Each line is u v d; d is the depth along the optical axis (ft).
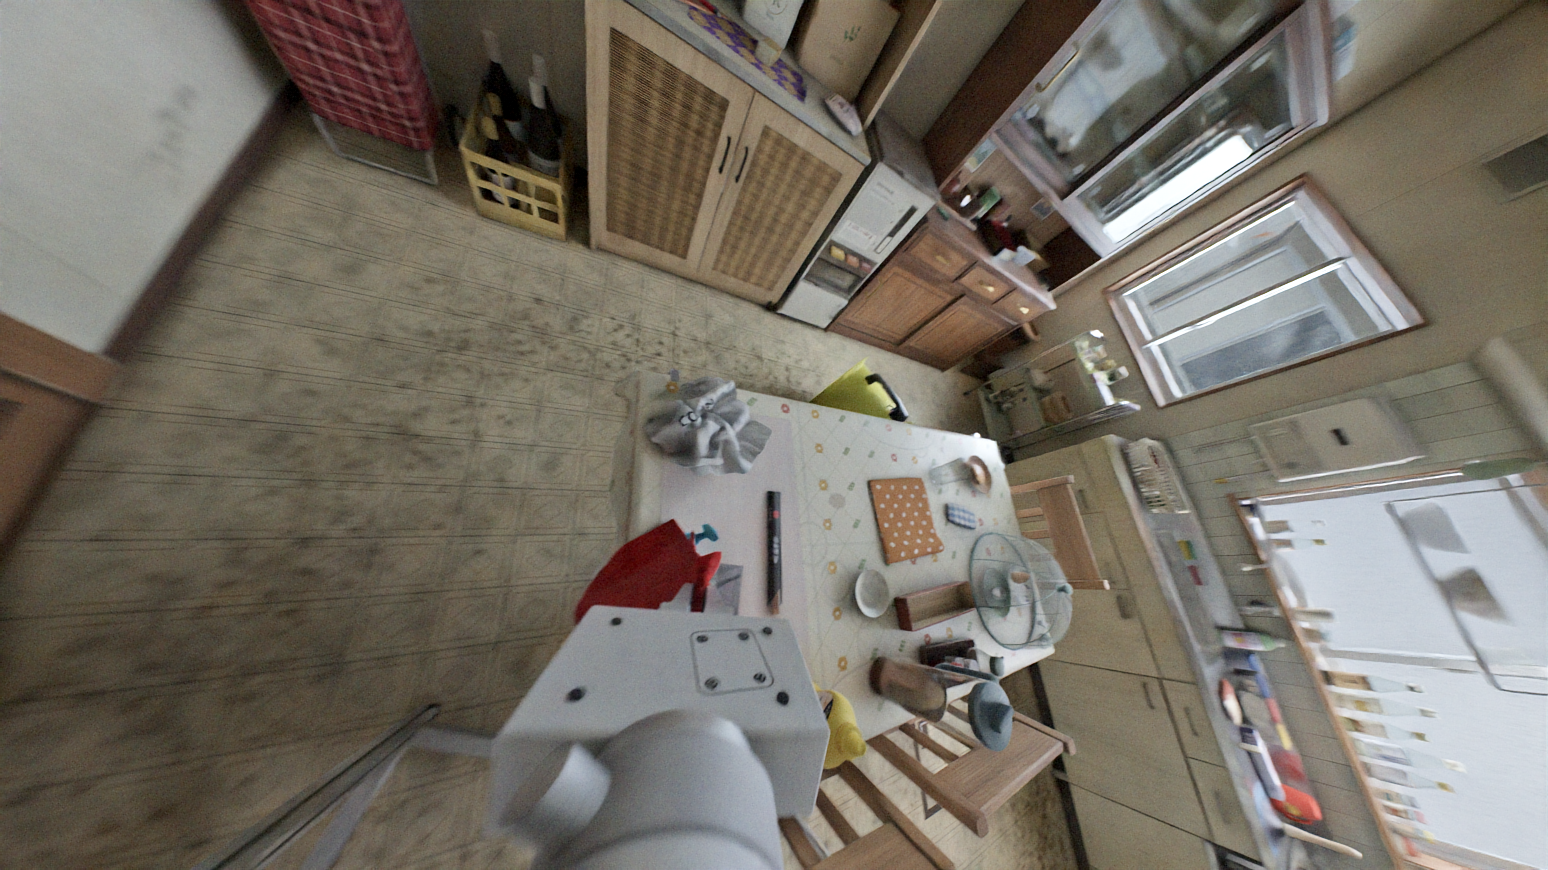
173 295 2.660
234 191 3.003
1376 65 4.220
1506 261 3.746
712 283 5.525
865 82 3.924
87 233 2.179
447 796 2.580
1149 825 4.846
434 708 2.630
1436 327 4.105
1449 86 4.096
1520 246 3.679
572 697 0.419
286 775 2.252
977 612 2.996
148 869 1.904
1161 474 6.209
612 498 2.090
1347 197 4.741
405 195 3.747
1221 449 5.639
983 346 7.609
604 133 3.411
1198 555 5.711
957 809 1.888
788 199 4.179
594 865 0.240
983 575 3.206
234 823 2.096
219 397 2.625
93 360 2.269
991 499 3.699
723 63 2.971
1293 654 4.827
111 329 2.339
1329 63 3.379
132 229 2.392
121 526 2.225
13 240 1.893
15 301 1.925
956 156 4.235
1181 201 4.870
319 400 2.910
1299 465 4.714
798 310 5.957
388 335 3.291
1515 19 3.735
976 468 3.630
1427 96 4.228
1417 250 4.248
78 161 2.102
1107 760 5.339
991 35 3.834
